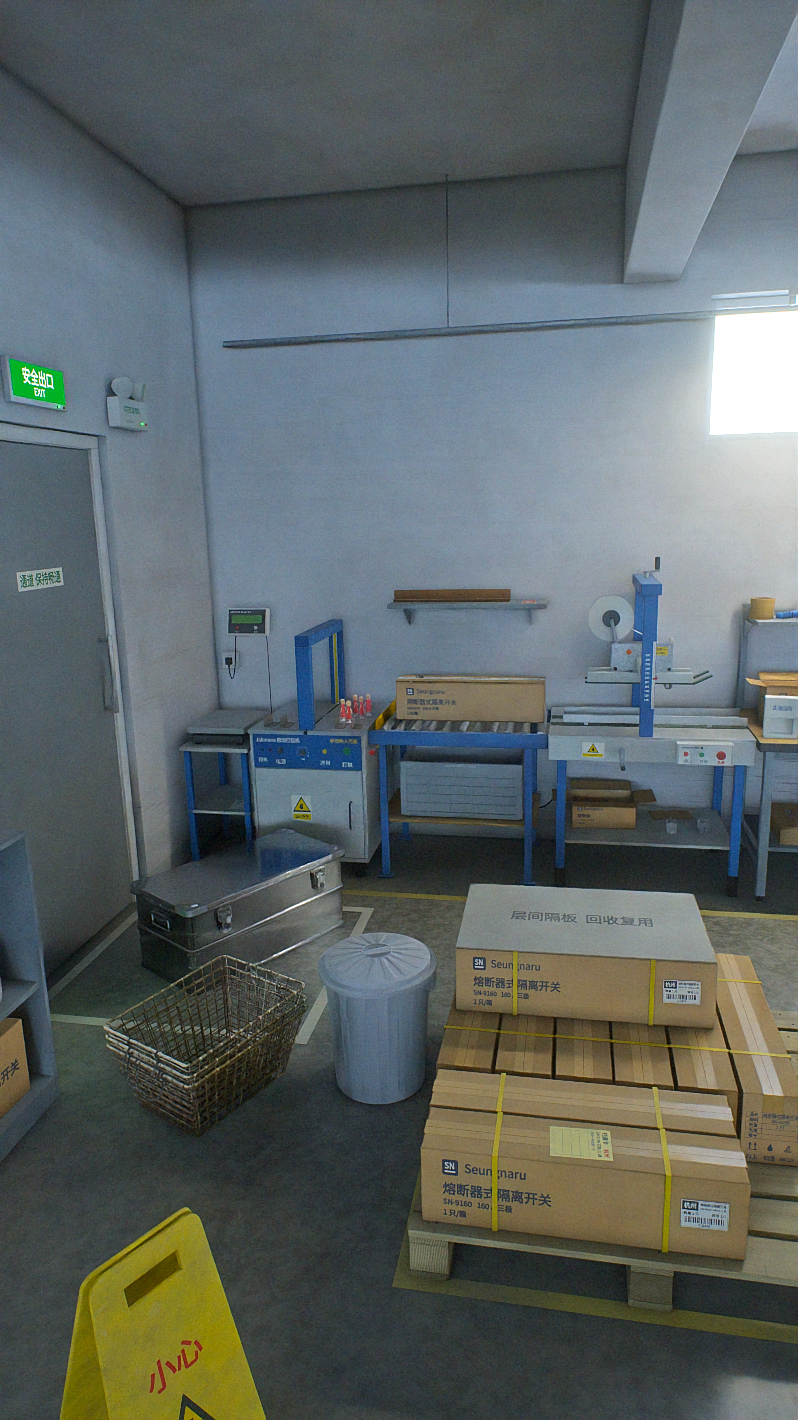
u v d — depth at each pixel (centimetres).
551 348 427.2
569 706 438.6
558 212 413.6
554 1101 219.3
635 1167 196.9
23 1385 185.4
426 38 290.9
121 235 383.8
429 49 297.9
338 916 386.2
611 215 409.8
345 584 471.9
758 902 400.8
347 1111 267.7
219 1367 150.1
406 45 295.0
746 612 433.3
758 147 386.9
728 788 458.4
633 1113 214.4
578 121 356.4
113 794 397.0
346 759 423.3
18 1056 263.1
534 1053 238.9
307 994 333.3
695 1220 195.4
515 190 414.8
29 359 321.1
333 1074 285.5
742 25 192.3
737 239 402.5
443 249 426.3
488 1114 215.2
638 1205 197.4
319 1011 321.5
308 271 440.0
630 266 384.1
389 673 478.3
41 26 278.3
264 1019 267.3
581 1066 232.8
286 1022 274.0
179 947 333.8
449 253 426.2
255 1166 246.0
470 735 414.5
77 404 352.5
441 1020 314.2
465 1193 205.2
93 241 361.8
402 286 433.4
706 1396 179.6
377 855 466.3
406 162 394.1
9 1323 199.7
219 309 452.1
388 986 259.5
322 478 461.6
